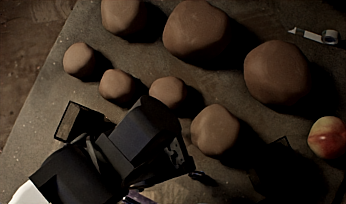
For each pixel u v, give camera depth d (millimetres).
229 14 651
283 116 634
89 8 704
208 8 579
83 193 316
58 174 317
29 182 314
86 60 654
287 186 633
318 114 621
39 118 723
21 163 730
